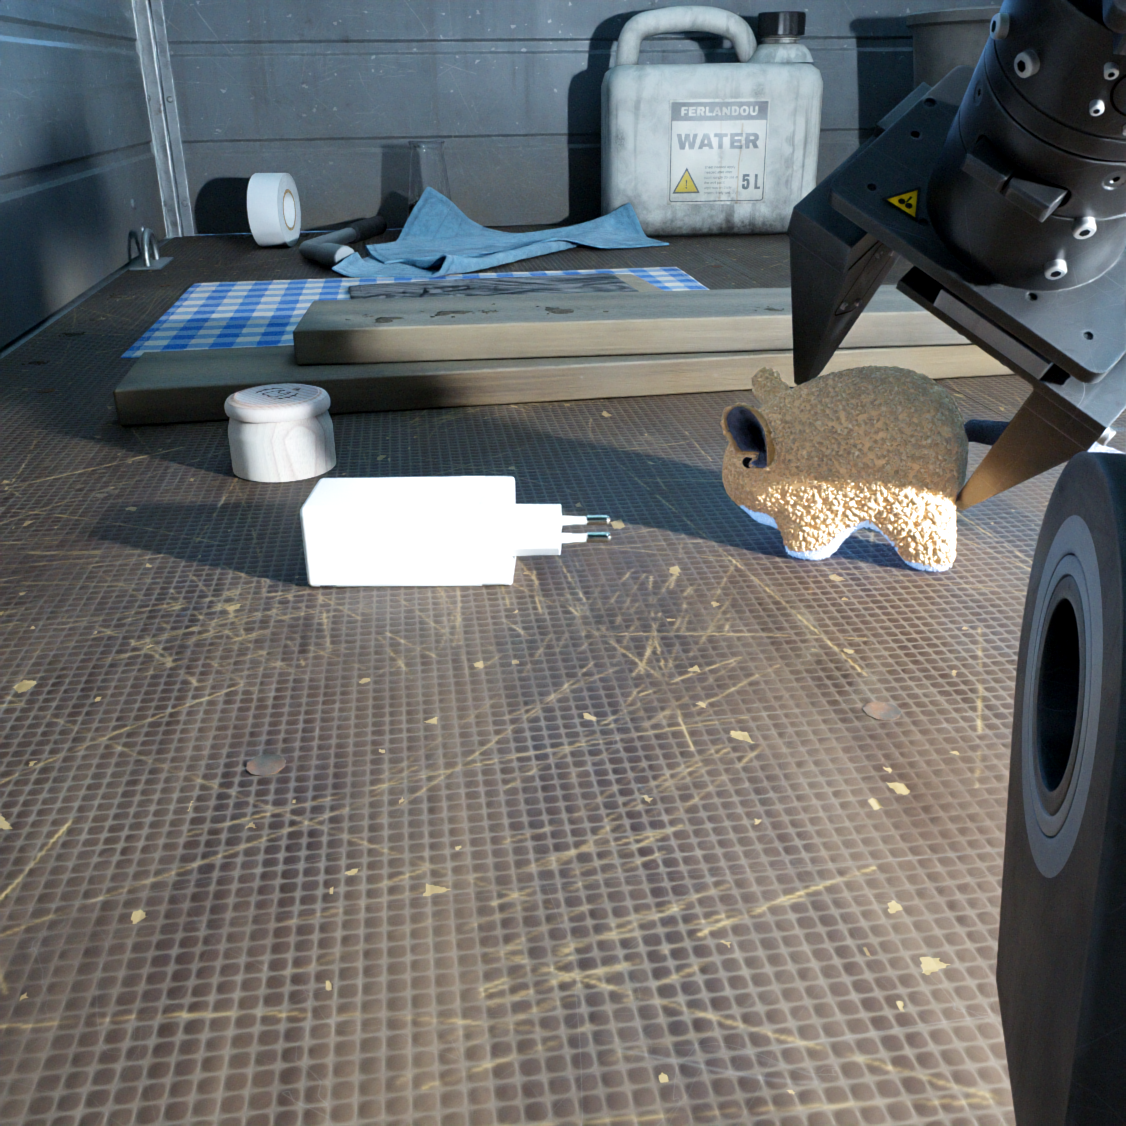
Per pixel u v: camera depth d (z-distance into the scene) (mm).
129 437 602
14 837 282
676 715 333
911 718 330
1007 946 129
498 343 659
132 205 1209
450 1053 218
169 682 355
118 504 506
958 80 366
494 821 286
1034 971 114
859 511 421
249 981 236
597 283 1006
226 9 1316
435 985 234
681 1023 224
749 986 233
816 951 242
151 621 395
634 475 535
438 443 586
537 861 271
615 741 320
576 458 560
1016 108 287
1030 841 122
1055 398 341
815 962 239
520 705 339
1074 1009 96
